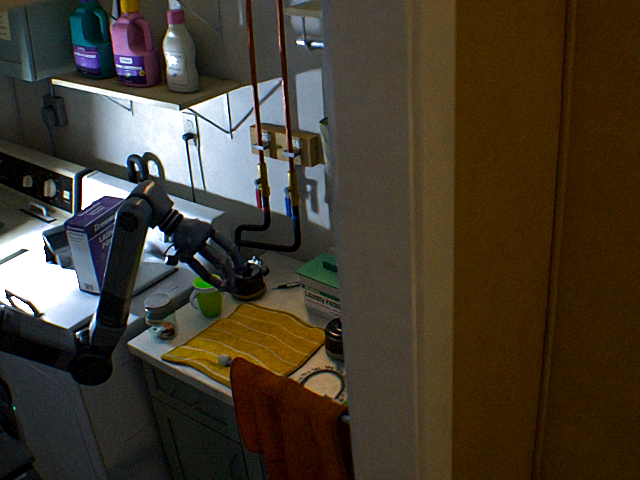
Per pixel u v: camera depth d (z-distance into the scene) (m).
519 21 0.883
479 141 0.845
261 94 2.186
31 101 2.906
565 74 1.055
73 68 2.409
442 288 0.797
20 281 2.112
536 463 1.347
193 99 2.048
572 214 1.144
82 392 1.842
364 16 0.678
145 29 2.114
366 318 0.816
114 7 2.410
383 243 0.764
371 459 0.905
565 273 1.187
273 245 2.287
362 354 0.841
